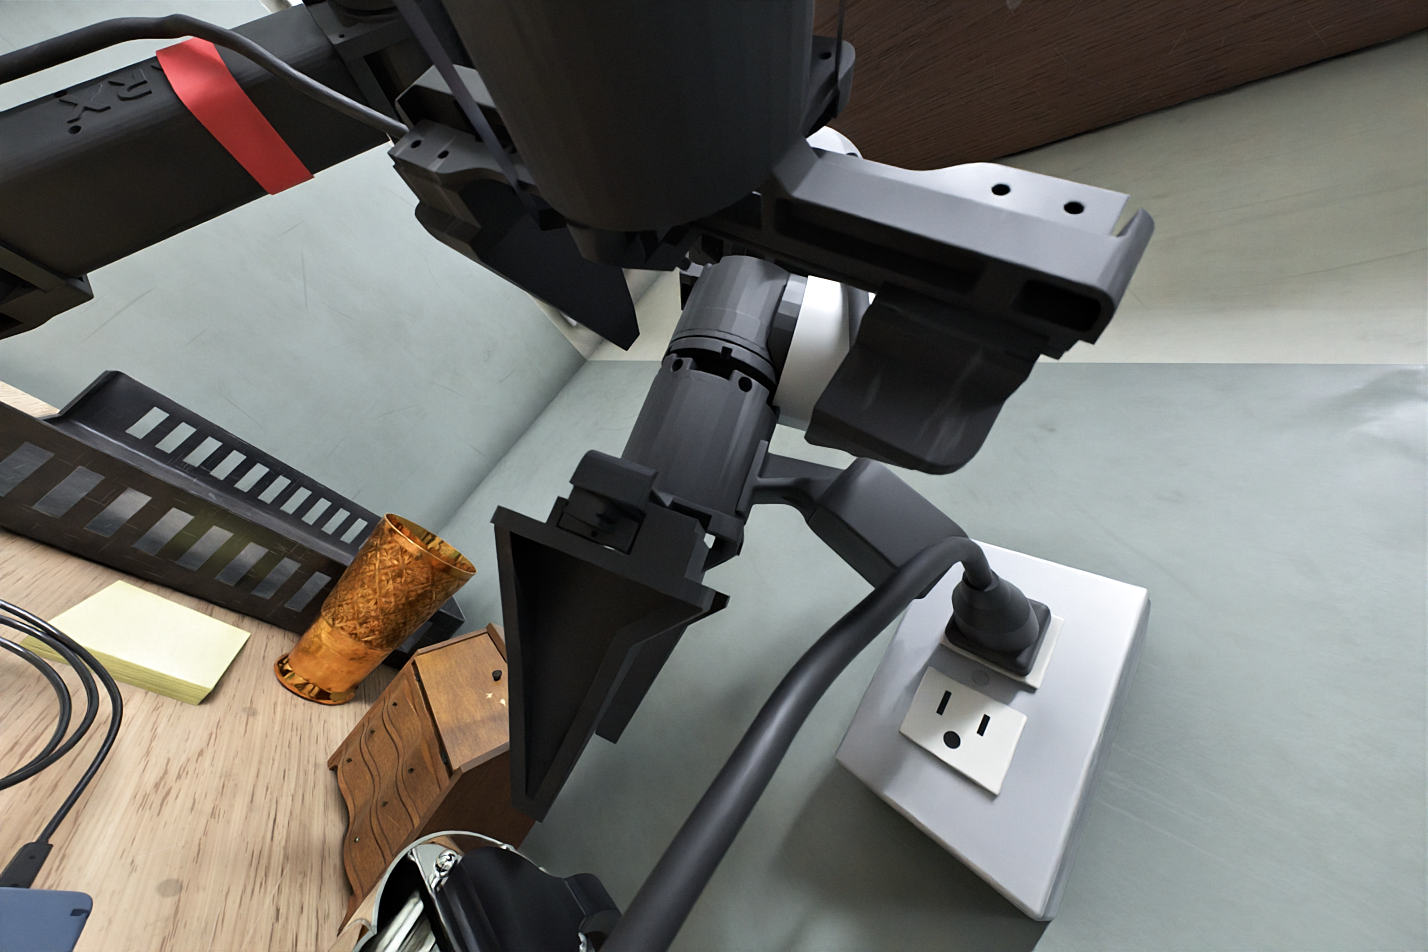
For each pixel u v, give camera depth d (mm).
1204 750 162
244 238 525
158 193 233
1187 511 206
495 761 219
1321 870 136
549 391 785
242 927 174
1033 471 255
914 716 173
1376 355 202
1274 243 256
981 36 396
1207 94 349
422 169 117
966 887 174
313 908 196
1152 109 371
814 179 81
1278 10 303
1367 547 169
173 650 256
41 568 261
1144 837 158
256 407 558
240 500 508
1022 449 266
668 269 106
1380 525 171
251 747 246
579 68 58
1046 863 135
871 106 488
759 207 94
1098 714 147
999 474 265
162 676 238
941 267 80
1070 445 252
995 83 415
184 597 318
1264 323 235
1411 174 238
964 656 178
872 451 87
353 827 222
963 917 170
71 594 258
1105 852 161
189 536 314
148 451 458
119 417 443
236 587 335
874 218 75
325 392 597
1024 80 402
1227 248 270
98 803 179
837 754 182
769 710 79
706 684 289
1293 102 306
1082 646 160
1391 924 126
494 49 60
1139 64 357
